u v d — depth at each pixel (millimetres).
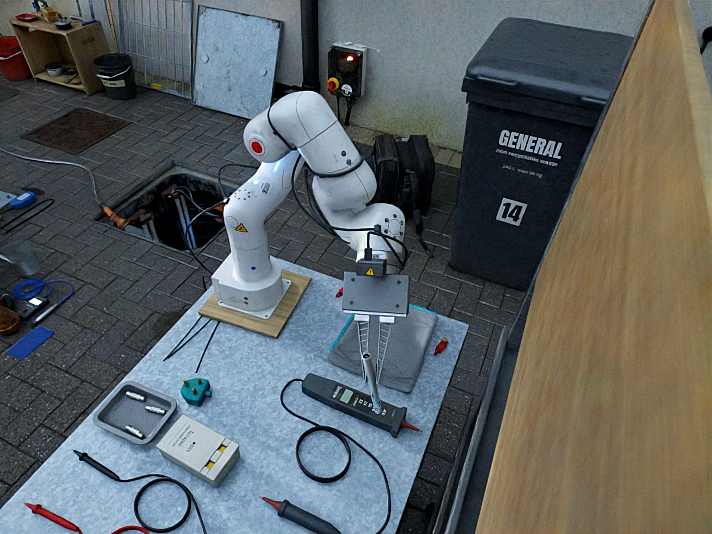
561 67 1617
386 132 3383
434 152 3216
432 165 2536
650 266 237
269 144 765
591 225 447
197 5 3365
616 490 186
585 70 1605
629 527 165
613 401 224
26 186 2769
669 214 235
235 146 3179
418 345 1021
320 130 718
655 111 342
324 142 724
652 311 213
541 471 317
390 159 2525
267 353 1014
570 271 479
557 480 272
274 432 887
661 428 166
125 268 2312
